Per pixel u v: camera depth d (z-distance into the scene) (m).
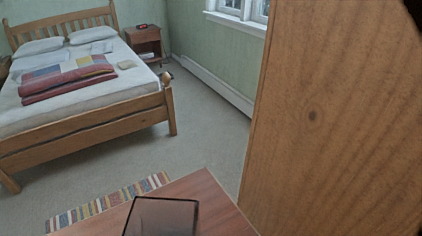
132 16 3.063
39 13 2.428
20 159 1.417
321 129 0.379
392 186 0.286
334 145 0.364
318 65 0.342
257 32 1.767
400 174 0.270
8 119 1.303
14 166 1.418
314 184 0.436
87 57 1.792
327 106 0.353
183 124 2.202
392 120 0.263
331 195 0.403
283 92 0.433
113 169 1.741
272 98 0.467
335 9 0.282
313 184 0.439
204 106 2.464
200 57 2.840
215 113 2.348
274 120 0.485
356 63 0.284
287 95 0.426
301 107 0.404
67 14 2.576
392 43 0.231
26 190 1.561
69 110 1.476
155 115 1.825
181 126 2.176
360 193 0.342
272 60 0.430
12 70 1.852
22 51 2.179
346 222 0.386
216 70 2.590
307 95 0.383
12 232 1.274
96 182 1.636
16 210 1.414
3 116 1.325
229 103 2.504
